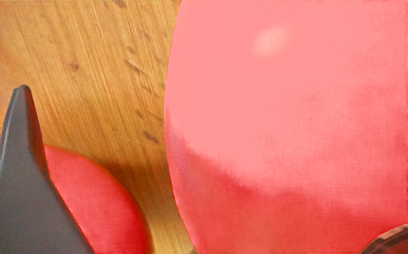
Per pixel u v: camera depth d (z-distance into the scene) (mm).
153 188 383
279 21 163
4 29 336
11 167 175
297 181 172
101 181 343
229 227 190
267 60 165
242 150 175
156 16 316
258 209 181
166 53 327
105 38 328
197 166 187
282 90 164
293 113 164
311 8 159
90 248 152
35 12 327
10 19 332
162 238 407
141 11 316
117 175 382
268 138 170
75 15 324
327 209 173
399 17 150
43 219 160
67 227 157
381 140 159
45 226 158
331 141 163
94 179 342
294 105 164
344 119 160
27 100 196
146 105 348
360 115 158
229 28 173
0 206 165
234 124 174
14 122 188
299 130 165
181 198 201
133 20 319
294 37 161
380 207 169
